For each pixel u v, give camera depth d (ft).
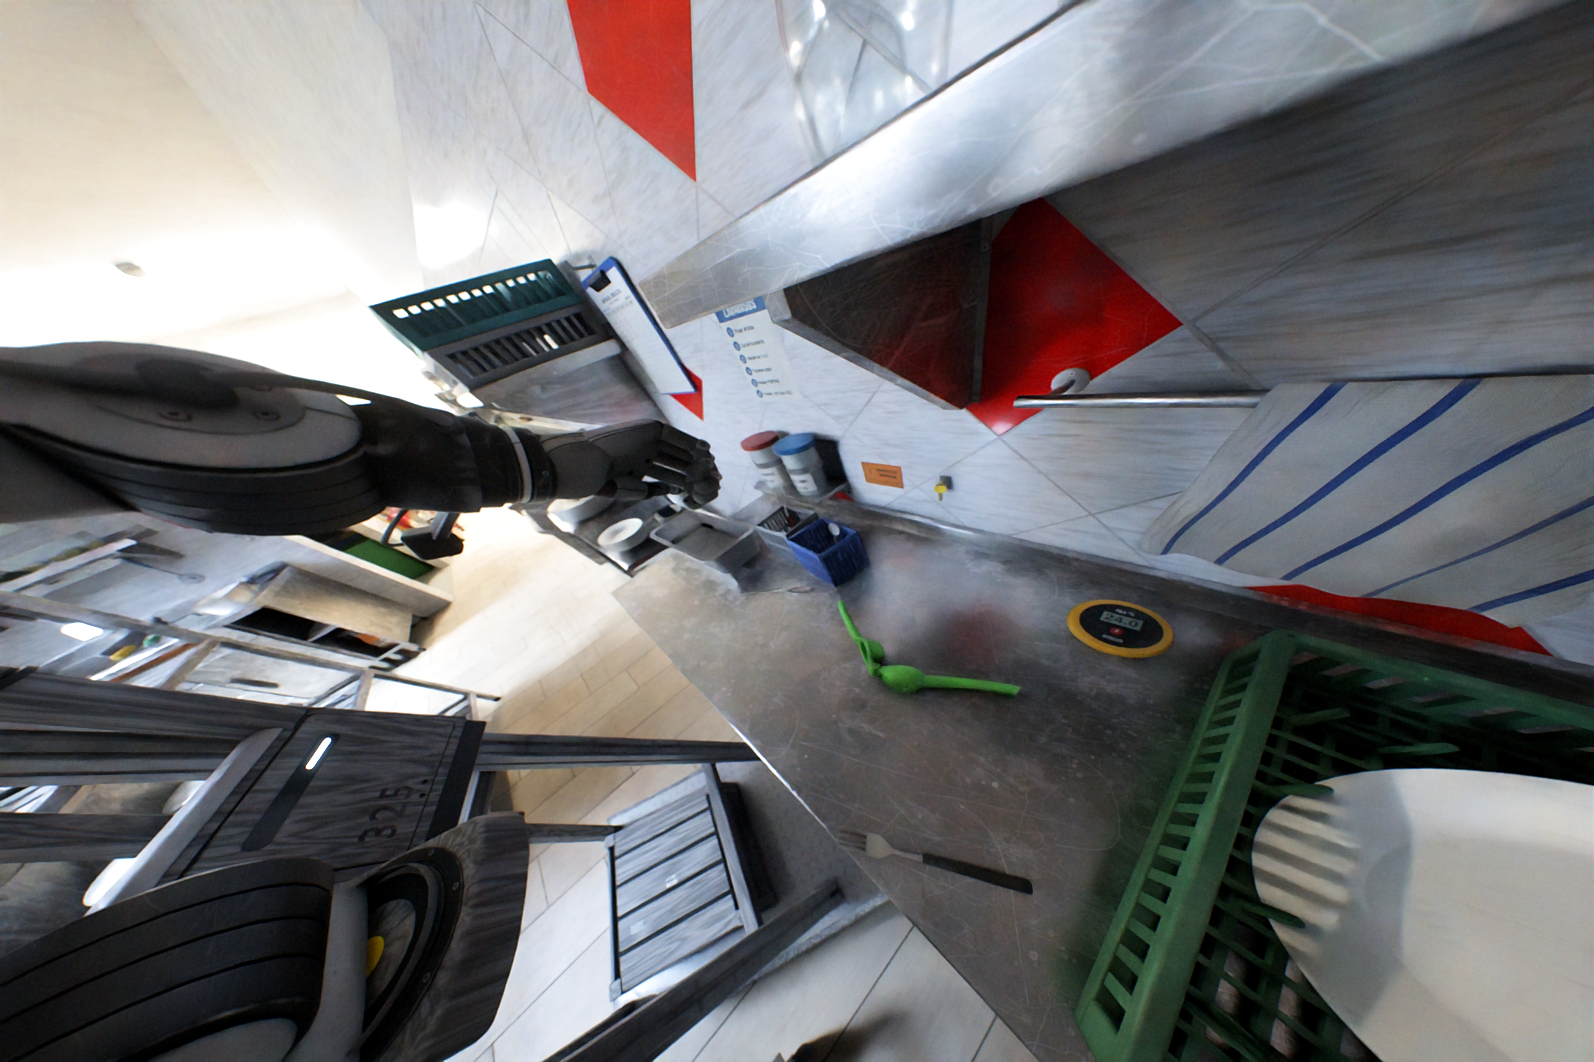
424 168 2.724
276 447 0.407
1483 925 0.714
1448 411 0.698
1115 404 1.046
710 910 2.503
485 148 2.115
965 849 1.218
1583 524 0.713
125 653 5.394
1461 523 0.791
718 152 1.337
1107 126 0.313
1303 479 0.911
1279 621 1.422
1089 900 1.056
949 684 1.586
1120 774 1.252
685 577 2.992
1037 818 1.226
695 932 2.437
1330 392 0.781
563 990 3.101
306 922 0.684
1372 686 1.240
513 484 0.629
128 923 0.587
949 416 1.661
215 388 0.371
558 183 1.981
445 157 2.438
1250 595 1.423
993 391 1.438
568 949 3.308
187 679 6.020
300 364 12.861
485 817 1.015
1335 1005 0.734
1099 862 1.108
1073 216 0.933
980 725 1.497
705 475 0.903
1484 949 0.695
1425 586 0.952
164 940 0.578
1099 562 1.744
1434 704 1.083
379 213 4.159
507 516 14.803
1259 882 0.946
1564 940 0.651
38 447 0.347
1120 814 1.176
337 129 3.079
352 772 1.195
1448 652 1.156
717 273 0.713
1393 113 0.615
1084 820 1.189
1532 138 0.570
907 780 1.421
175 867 0.855
